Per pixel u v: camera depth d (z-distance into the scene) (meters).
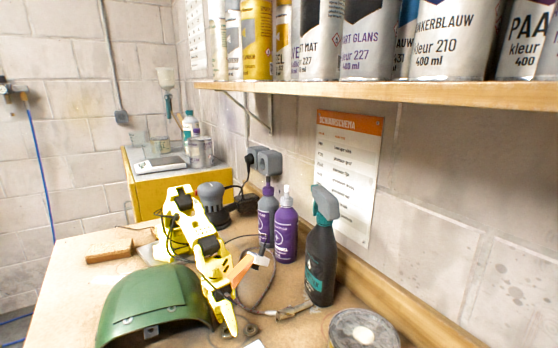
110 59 1.638
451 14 0.239
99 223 1.890
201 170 1.226
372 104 0.536
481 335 0.433
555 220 0.334
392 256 0.558
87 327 0.564
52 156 1.659
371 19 0.316
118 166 1.844
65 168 1.704
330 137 0.651
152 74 1.784
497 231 0.394
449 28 0.243
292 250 0.748
